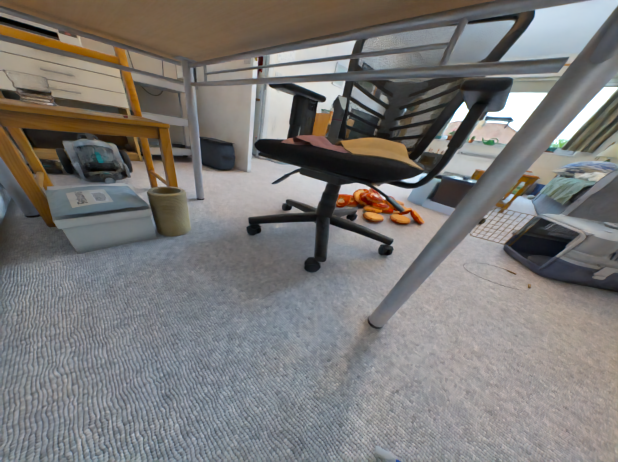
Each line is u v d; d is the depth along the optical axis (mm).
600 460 325
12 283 461
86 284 488
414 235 1075
